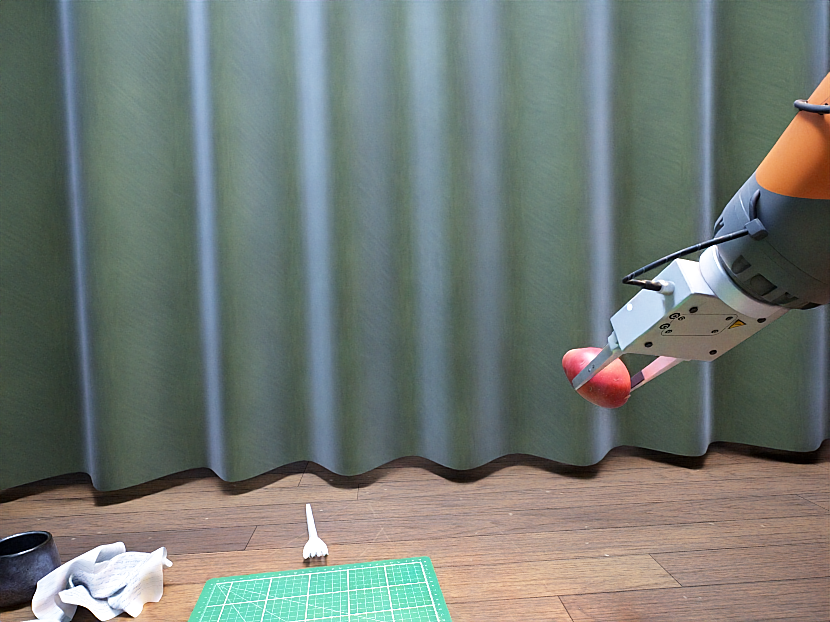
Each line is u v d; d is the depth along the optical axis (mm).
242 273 979
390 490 990
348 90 967
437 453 1049
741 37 1087
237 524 859
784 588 639
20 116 982
